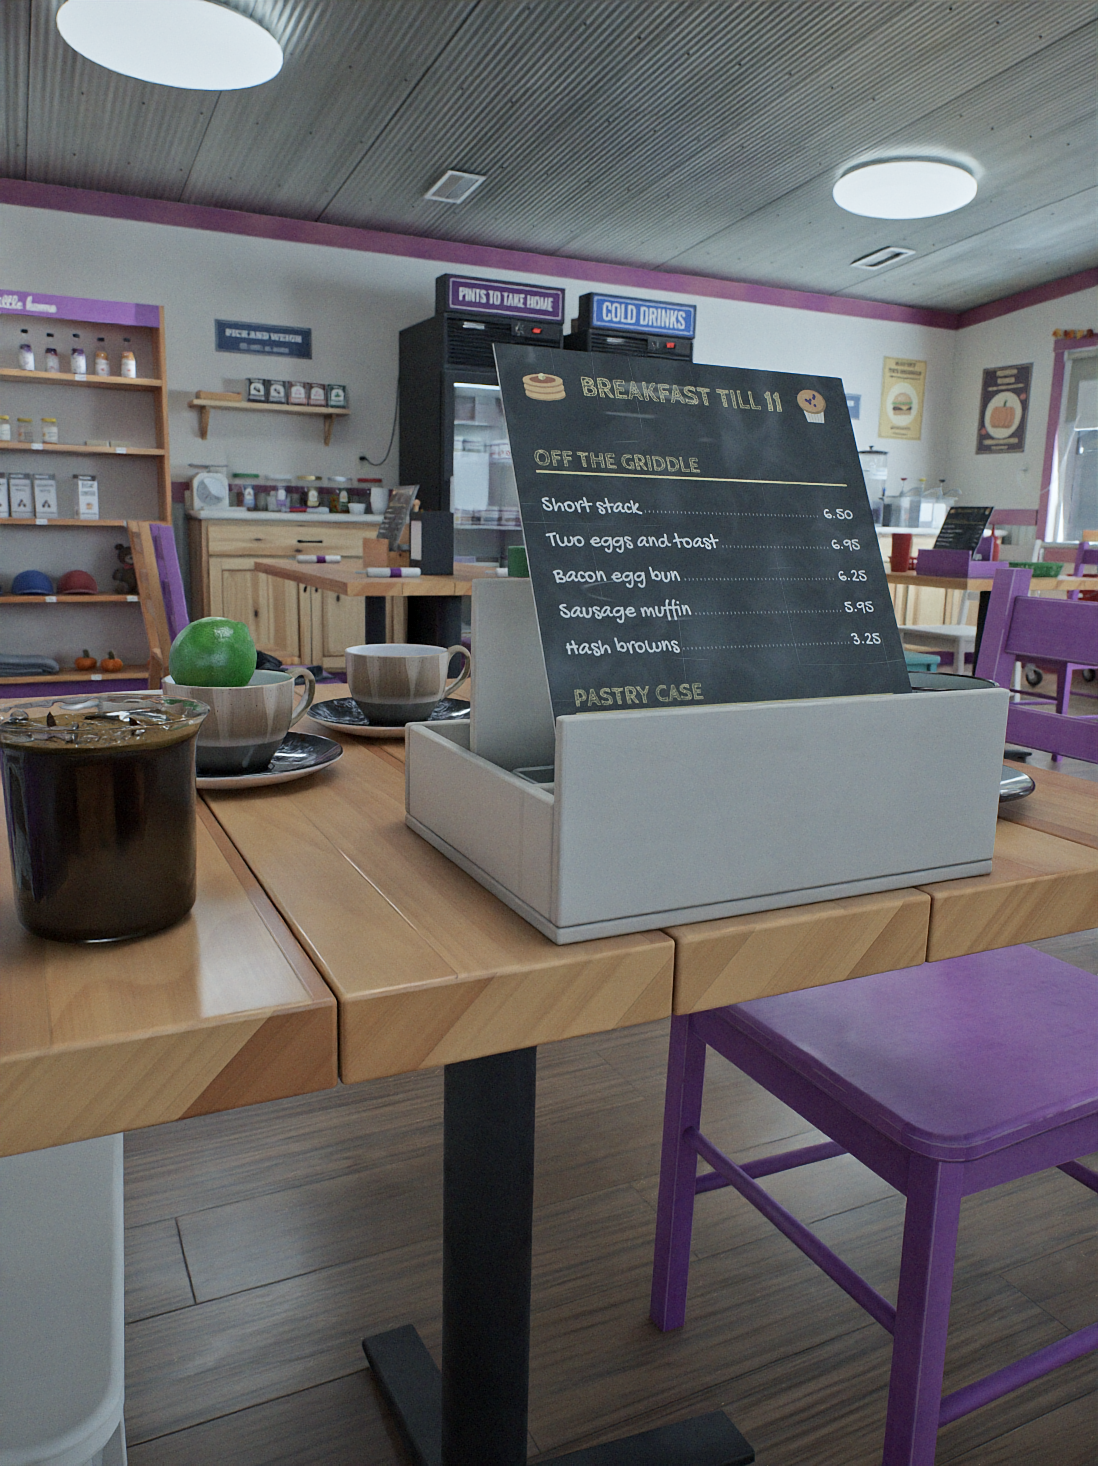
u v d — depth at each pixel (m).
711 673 0.542
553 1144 1.640
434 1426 1.074
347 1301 1.303
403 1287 1.329
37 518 5.159
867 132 4.788
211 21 3.654
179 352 5.536
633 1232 1.443
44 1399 0.584
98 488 5.453
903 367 7.590
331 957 0.452
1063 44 4.061
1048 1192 1.553
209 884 0.536
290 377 5.796
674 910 0.495
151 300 5.438
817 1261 1.019
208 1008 0.403
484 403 6.098
